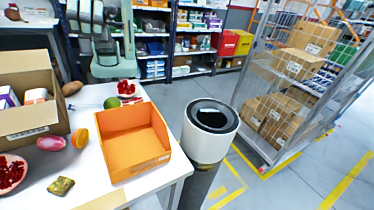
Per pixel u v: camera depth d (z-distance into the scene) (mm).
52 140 520
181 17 2350
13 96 586
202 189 873
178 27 2243
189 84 2802
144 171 535
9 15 1367
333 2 3299
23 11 1590
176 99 2394
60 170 498
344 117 2680
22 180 444
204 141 634
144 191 485
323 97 1018
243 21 3380
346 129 2417
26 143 540
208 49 2759
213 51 2805
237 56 3185
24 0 1681
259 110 1647
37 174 480
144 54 2217
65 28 1625
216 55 2896
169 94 2471
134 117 643
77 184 474
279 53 1295
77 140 532
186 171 556
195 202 965
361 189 1628
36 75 642
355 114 2812
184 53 2524
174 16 2128
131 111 618
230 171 1575
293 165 1743
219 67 3285
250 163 1682
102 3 305
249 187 1473
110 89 868
